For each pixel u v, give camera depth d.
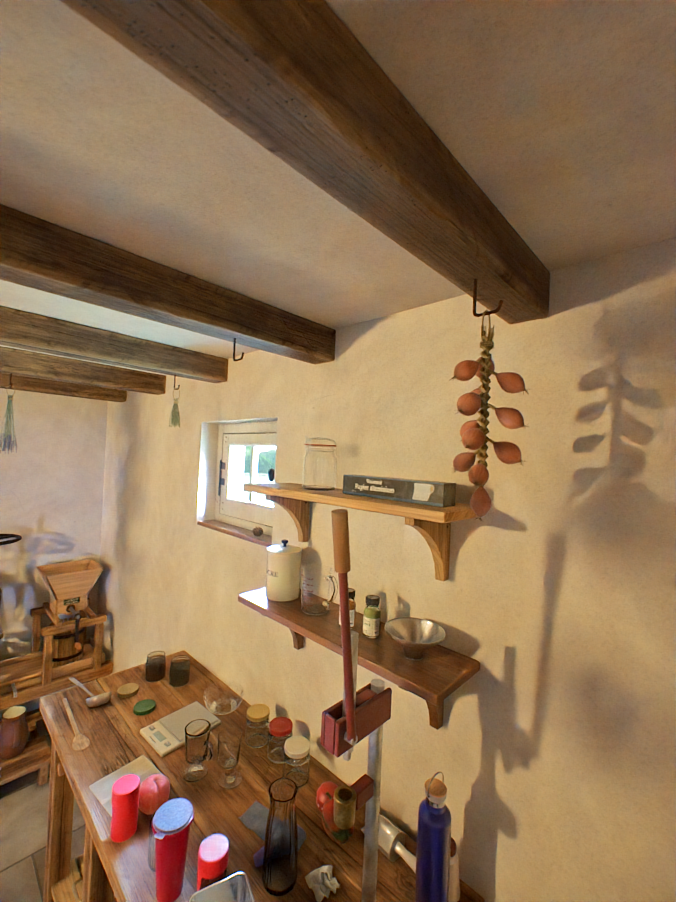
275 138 0.399
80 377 1.930
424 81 0.438
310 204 0.661
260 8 0.310
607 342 0.775
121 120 0.508
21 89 0.470
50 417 2.712
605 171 0.559
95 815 1.047
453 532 0.984
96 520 2.926
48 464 2.709
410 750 1.044
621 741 0.734
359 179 0.452
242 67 0.327
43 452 2.688
